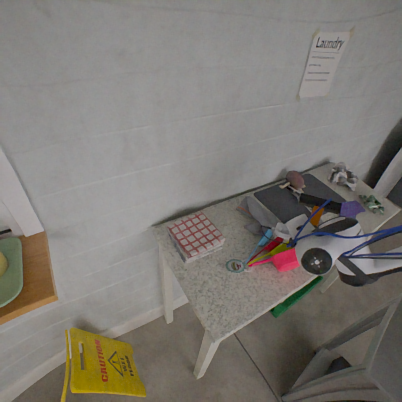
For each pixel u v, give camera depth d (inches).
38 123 19.89
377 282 69.88
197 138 30.61
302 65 31.93
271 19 25.12
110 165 26.59
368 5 31.58
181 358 51.80
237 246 34.15
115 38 18.96
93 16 17.33
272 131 37.61
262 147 38.81
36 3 16.05
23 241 24.91
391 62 43.42
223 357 52.61
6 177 20.46
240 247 34.06
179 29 21.16
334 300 64.89
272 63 29.19
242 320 26.44
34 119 19.51
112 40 18.94
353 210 41.82
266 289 29.53
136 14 18.59
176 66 23.45
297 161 47.53
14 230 24.95
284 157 44.13
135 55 20.78
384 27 36.04
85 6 16.88
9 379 42.63
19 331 35.80
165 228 35.57
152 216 35.38
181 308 60.81
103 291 40.79
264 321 59.75
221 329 25.54
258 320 59.88
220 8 21.61
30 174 22.25
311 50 30.70
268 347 54.79
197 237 32.75
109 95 21.89
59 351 46.12
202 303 27.59
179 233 32.95
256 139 36.81
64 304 37.43
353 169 68.00
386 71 44.38
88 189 26.99
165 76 23.54
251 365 51.47
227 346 54.61
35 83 17.98
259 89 30.85
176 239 32.32
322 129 45.05
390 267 19.66
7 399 45.00
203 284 29.38
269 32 26.01
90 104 21.47
